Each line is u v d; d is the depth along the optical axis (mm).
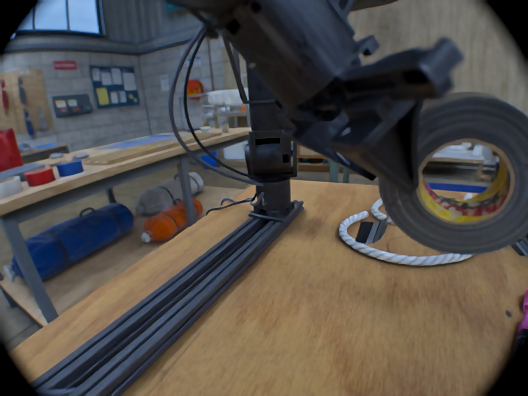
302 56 128
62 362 191
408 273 310
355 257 353
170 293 279
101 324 262
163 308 272
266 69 140
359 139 118
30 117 3427
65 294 1200
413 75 95
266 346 231
